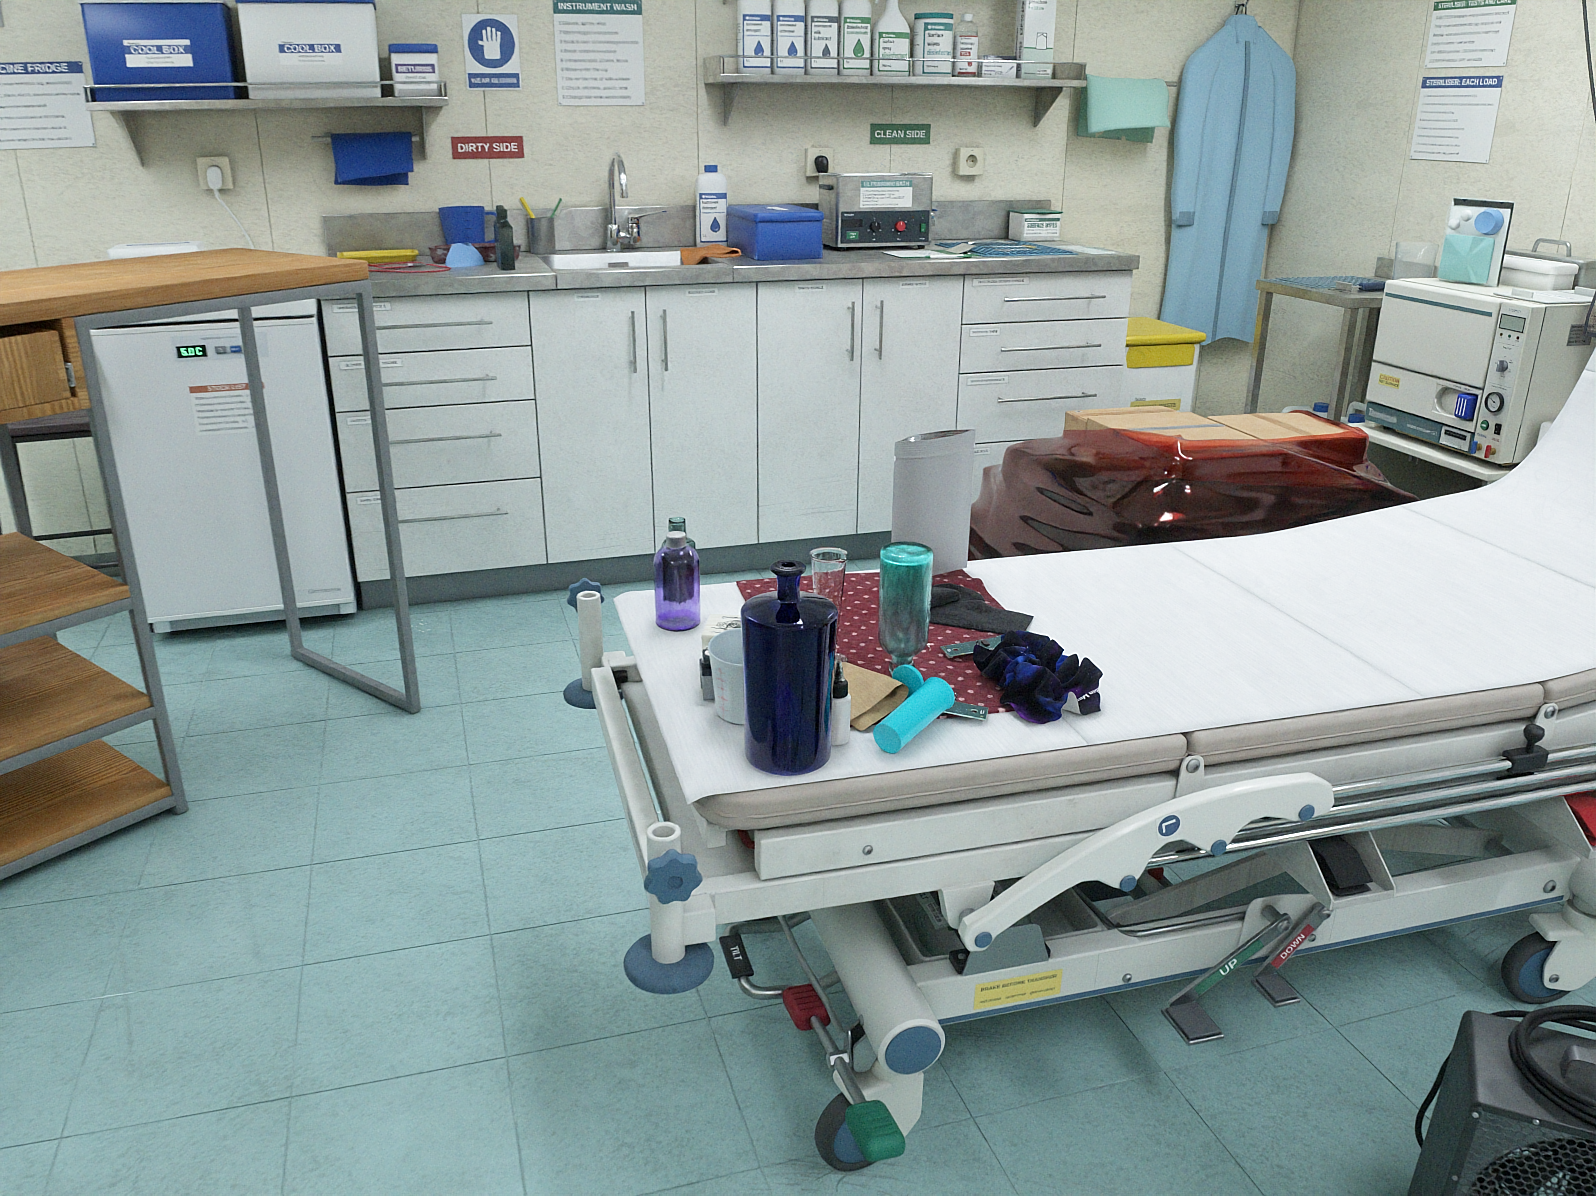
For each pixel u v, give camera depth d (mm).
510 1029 1781
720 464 3377
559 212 3456
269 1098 1646
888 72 3521
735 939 1749
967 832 1348
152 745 2581
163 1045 1738
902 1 3590
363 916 2032
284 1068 1700
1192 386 3881
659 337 3200
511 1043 1754
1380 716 1449
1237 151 3973
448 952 1946
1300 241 4090
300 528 3044
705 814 1292
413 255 3307
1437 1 3418
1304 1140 1579
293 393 2923
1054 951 1549
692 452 3341
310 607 3191
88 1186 1499
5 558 2274
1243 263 4148
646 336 3204
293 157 3279
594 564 3445
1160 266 4154
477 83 3342
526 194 3489
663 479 3345
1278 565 1910
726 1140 1587
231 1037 1757
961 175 3837
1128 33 3822
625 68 3438
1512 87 3218
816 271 3235
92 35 2834
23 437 2900
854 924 1586
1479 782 1497
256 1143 1572
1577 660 1553
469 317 3044
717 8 3452
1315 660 1574
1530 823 1823
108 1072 1686
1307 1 3916
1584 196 3053
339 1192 1501
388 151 3269
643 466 3315
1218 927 1593
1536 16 3117
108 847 2216
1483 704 1486
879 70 3518
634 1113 1630
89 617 2098
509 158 3440
